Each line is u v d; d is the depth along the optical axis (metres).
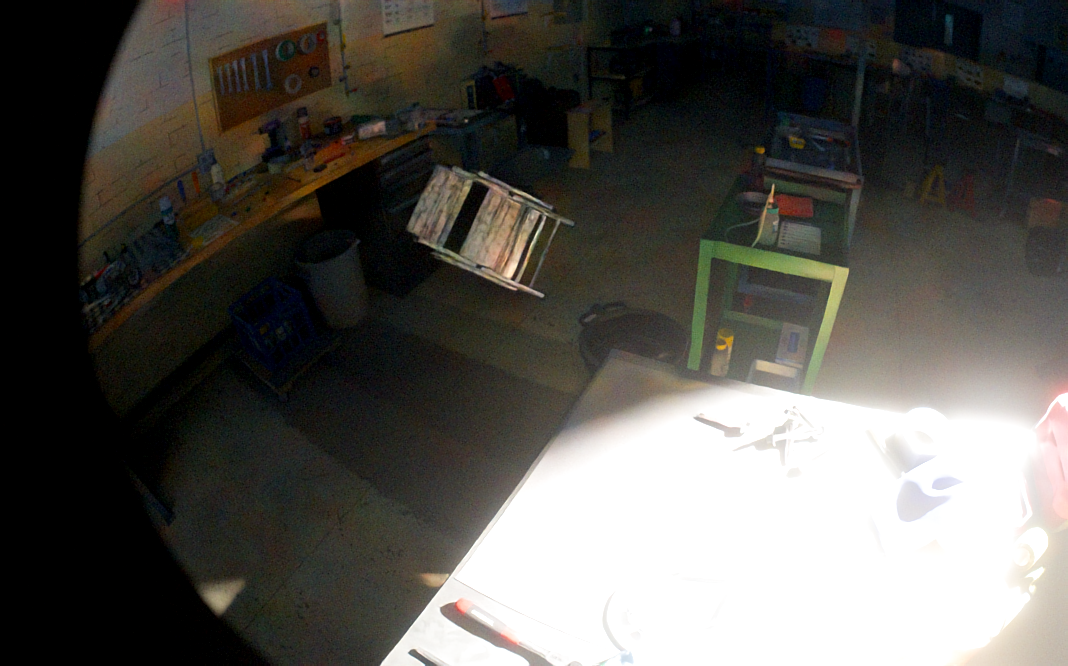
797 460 0.735
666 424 0.824
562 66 4.964
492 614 0.509
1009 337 2.162
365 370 2.120
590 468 0.744
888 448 0.718
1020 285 2.603
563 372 2.166
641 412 0.849
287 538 1.264
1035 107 4.259
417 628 0.470
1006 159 5.202
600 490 0.706
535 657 0.455
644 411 0.851
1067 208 1.964
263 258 2.285
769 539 0.610
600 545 0.619
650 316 2.275
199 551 1.046
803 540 0.599
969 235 3.239
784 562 0.571
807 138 2.514
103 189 1.179
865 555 0.556
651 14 6.892
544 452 0.773
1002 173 4.650
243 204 1.653
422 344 2.305
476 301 2.622
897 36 7.687
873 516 0.600
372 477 1.599
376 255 2.531
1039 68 6.056
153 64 1.301
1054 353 1.970
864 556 0.554
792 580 0.542
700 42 8.805
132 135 1.297
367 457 1.681
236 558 1.100
